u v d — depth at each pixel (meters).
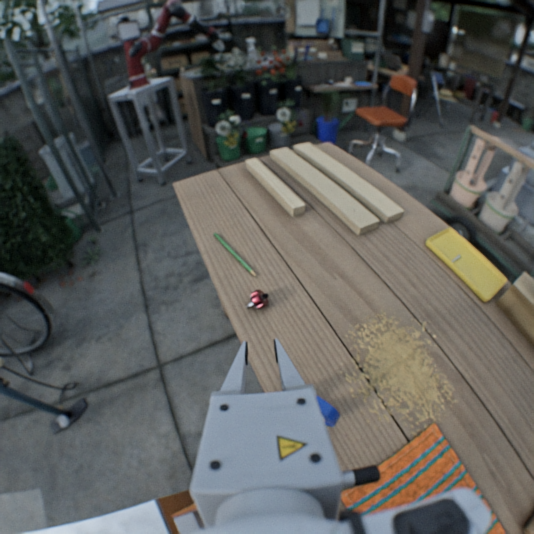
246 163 0.803
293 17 2.893
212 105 1.917
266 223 0.629
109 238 1.829
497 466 0.241
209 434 0.130
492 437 0.272
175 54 3.069
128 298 1.448
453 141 2.780
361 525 0.057
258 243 0.586
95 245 1.792
